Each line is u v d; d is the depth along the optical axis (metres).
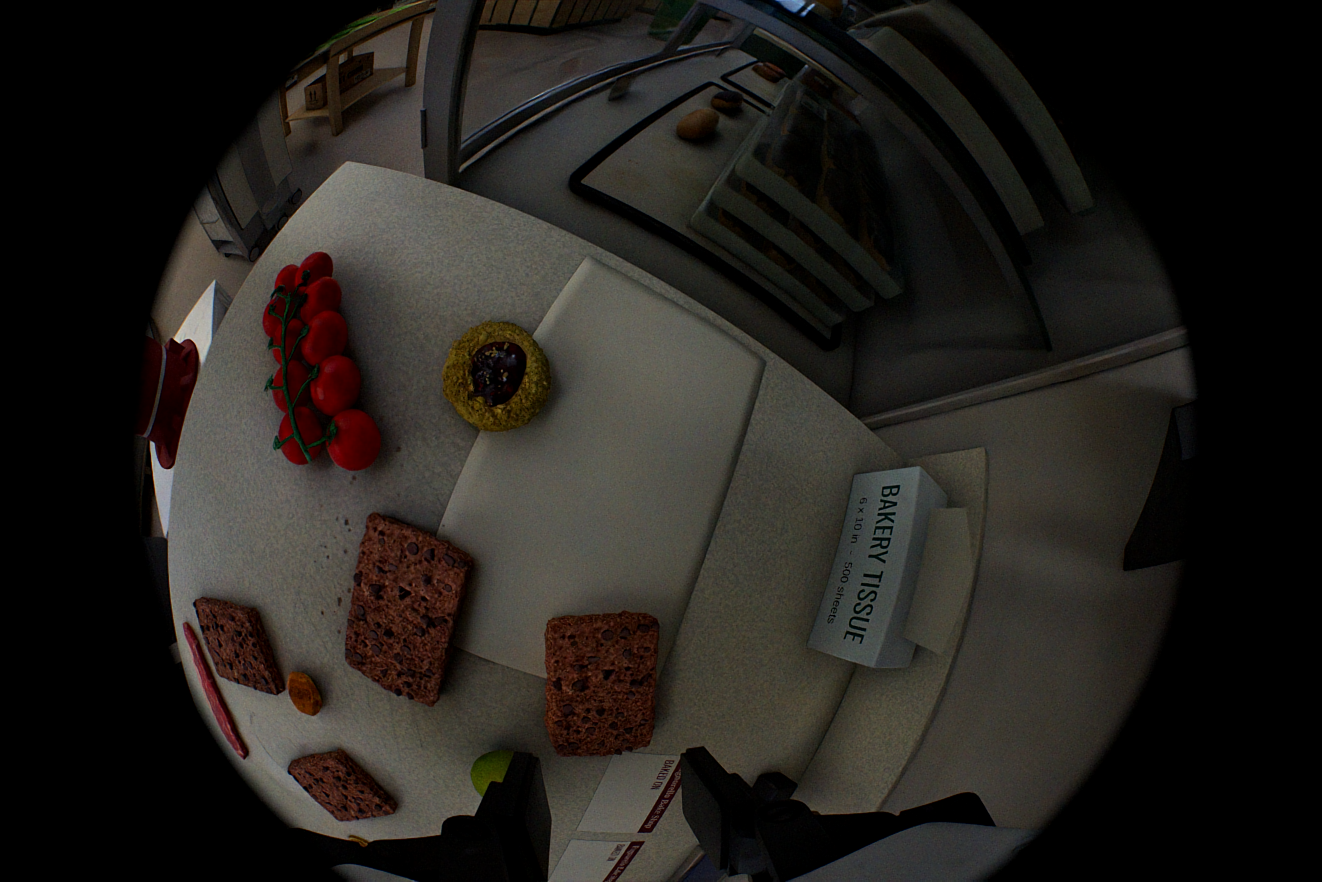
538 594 0.177
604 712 0.166
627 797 0.170
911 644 0.204
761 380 0.258
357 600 0.123
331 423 0.116
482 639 0.159
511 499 0.179
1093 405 0.134
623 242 0.343
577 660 0.165
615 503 0.202
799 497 0.258
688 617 0.211
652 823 0.171
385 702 0.124
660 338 0.228
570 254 0.211
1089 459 0.134
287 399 0.102
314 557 0.123
